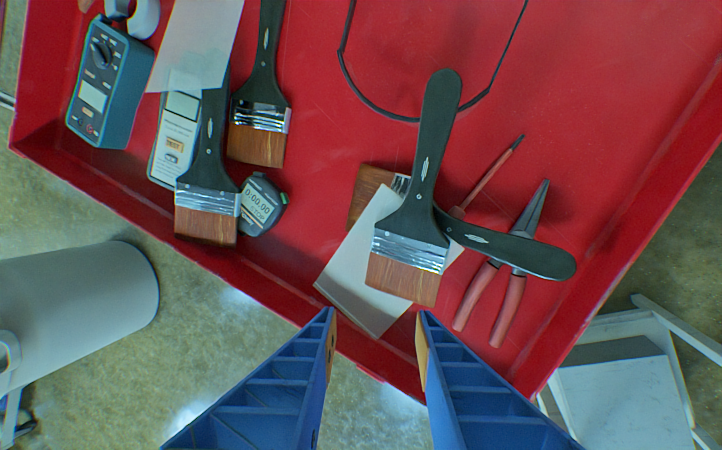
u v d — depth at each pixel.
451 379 0.101
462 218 0.308
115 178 0.443
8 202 1.782
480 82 0.294
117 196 0.417
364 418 1.307
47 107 0.436
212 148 0.346
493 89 0.292
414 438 1.254
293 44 0.341
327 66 0.334
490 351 0.326
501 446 0.082
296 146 0.357
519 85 0.286
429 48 0.303
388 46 0.313
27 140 0.433
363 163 0.337
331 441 1.371
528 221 0.290
